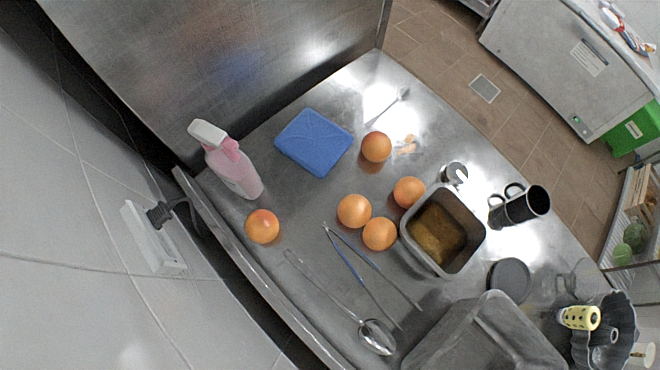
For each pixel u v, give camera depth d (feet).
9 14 0.715
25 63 0.790
